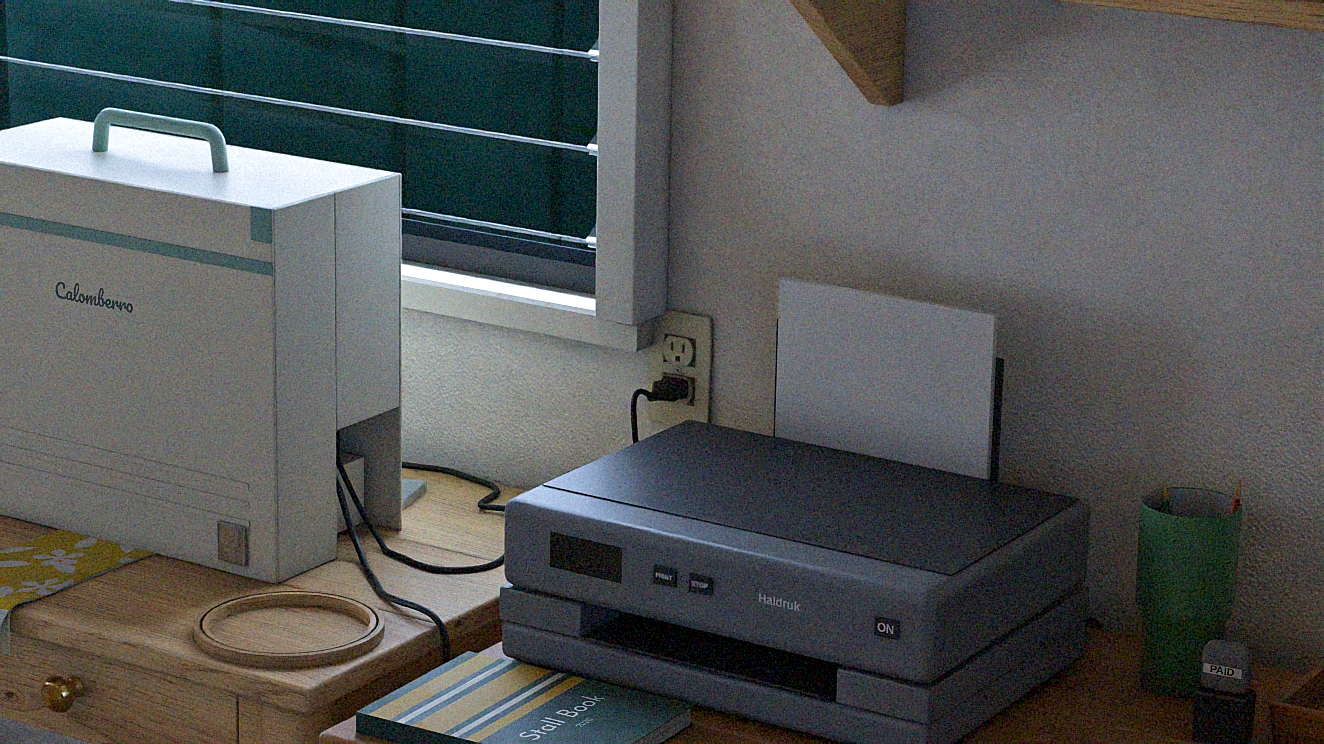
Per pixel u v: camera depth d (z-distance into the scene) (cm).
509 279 322.1
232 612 286.0
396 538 307.4
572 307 312.4
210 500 295.6
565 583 272.9
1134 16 276.8
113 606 287.6
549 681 269.8
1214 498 275.2
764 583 261.7
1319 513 278.0
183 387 294.3
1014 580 265.9
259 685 272.2
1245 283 276.8
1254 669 280.6
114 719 288.5
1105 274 283.9
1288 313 275.3
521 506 274.0
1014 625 267.6
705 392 309.4
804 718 262.6
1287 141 271.8
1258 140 273.2
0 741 375.5
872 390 286.4
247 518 293.6
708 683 267.1
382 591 290.8
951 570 258.7
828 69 294.5
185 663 276.4
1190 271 279.4
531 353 320.4
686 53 302.5
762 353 305.5
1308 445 277.1
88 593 290.7
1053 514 272.9
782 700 263.4
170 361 294.5
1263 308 276.5
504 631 277.8
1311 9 244.8
